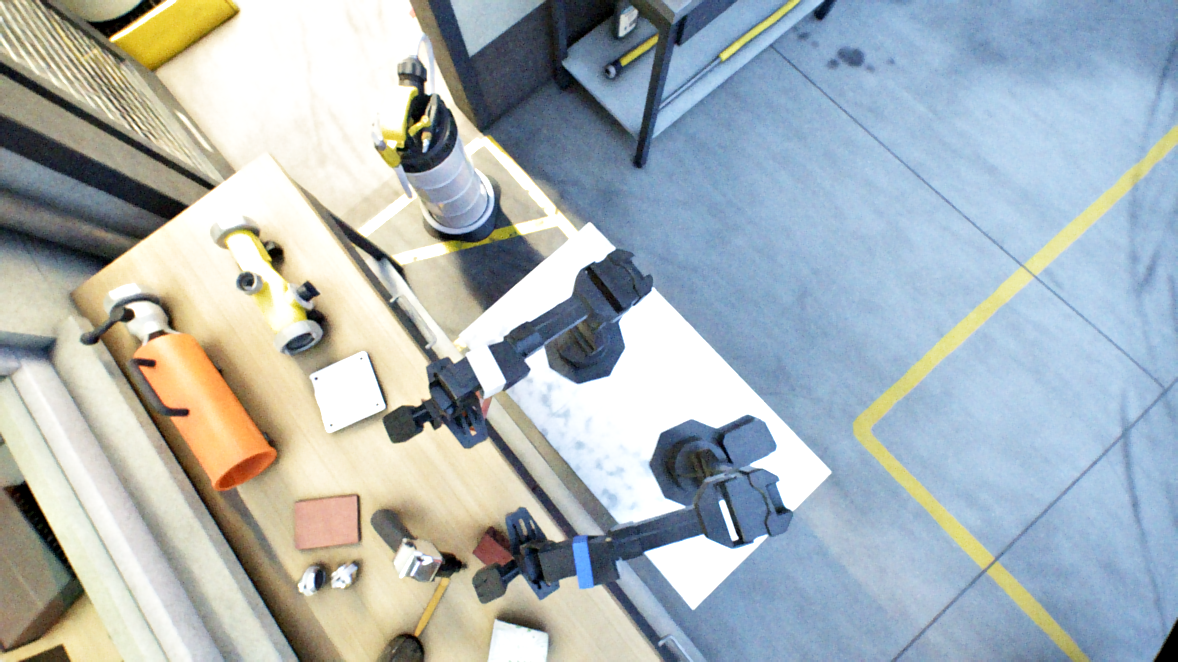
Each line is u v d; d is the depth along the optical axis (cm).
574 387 116.0
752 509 67.2
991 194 196.5
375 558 96.9
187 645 84.4
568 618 93.0
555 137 211.4
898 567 170.5
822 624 168.0
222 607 89.7
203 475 102.0
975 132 202.3
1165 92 201.7
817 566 171.7
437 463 100.2
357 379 103.1
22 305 100.5
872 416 181.2
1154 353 181.0
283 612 95.7
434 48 176.3
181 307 110.0
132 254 113.3
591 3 195.3
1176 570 165.8
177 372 95.2
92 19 208.6
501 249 202.0
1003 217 194.3
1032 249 191.1
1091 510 171.4
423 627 93.6
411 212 207.5
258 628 88.7
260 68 226.4
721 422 112.6
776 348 188.2
